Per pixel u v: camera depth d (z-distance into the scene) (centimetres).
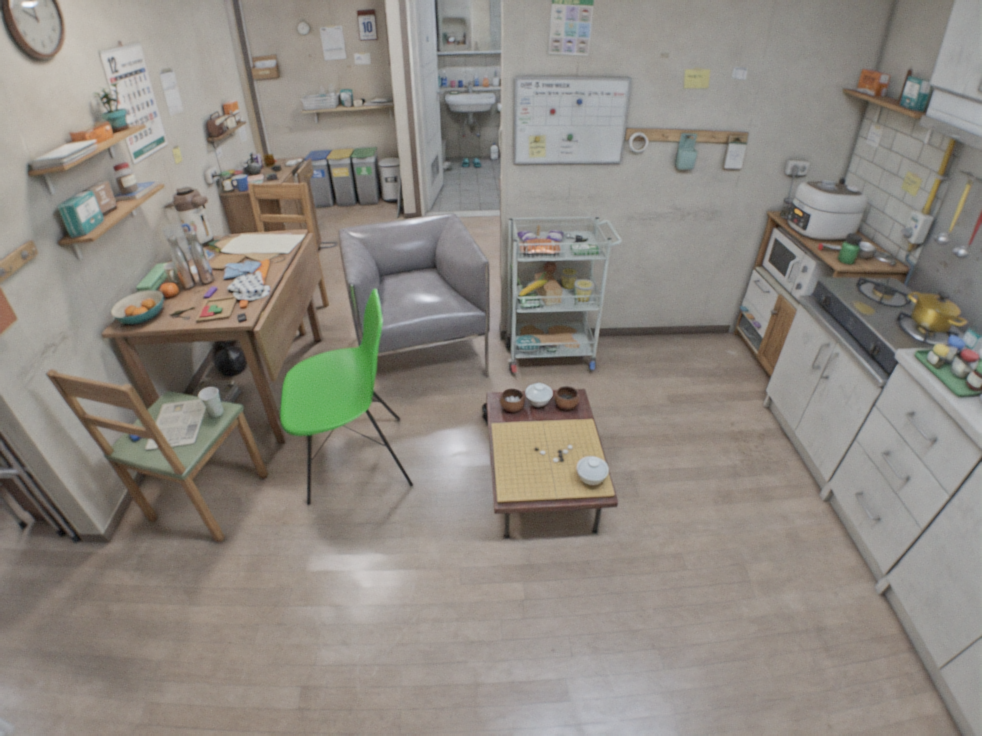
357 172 495.1
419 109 436.4
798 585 189.3
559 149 252.7
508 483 201.1
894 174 227.0
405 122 430.9
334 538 211.6
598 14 215.6
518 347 290.7
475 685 165.3
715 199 272.6
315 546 208.5
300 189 310.5
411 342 265.1
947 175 195.2
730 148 251.2
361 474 239.2
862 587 186.3
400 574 198.6
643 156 257.3
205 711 155.9
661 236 285.6
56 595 185.6
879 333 184.2
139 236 238.0
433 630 180.7
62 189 183.3
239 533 212.9
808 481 230.1
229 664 169.1
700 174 263.7
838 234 241.2
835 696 155.3
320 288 349.9
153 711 154.5
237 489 231.8
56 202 180.4
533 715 157.4
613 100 238.6
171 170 265.5
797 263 259.1
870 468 187.9
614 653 172.8
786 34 219.8
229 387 277.5
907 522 167.8
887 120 226.4
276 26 436.0
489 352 313.6
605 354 310.7
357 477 237.7
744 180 266.1
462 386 288.7
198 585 193.0
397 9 375.5
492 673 168.5
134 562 199.9
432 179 510.1
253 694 161.4
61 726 147.1
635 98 239.3
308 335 331.2
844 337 201.5
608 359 306.7
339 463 244.6
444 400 279.6
